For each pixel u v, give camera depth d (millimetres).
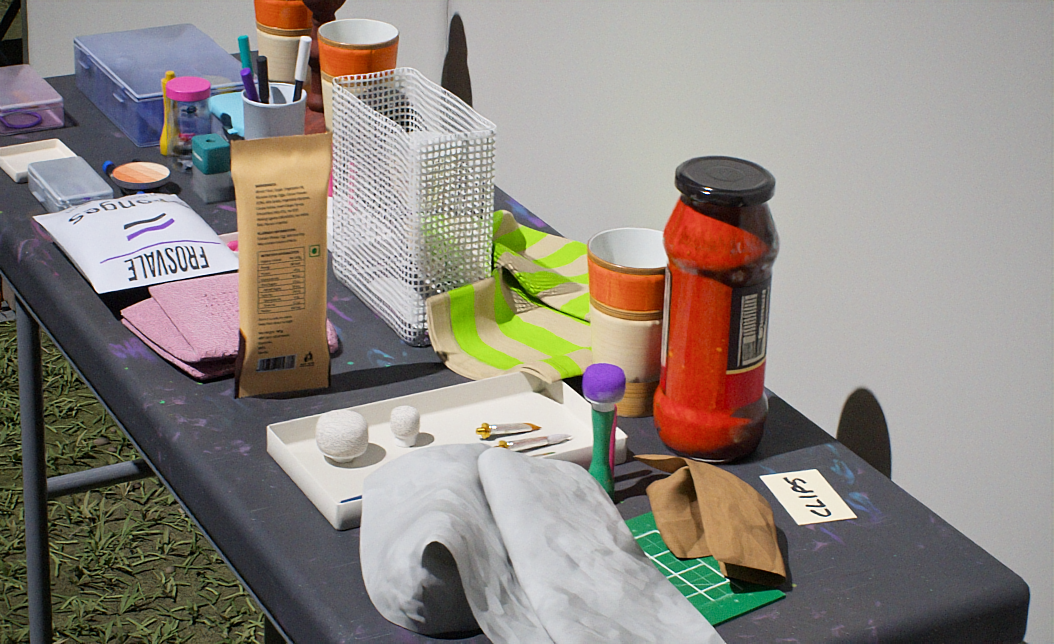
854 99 1742
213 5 2899
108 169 2121
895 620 1497
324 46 2142
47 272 1931
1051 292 1573
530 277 1892
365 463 1648
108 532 3187
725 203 1608
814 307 1825
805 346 1843
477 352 1814
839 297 1793
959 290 1663
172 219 1912
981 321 1645
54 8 3492
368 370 1788
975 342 1654
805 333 1840
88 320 1849
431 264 1810
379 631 1453
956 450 1689
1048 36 1544
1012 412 1626
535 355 1814
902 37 1681
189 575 3095
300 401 1735
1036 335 1593
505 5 2214
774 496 1636
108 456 3385
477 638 1451
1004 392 1632
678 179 1628
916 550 1576
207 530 1641
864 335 1771
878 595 1521
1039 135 1565
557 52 2137
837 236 1785
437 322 1805
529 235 2031
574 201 2146
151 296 1894
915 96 1677
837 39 1751
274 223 1681
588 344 1822
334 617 1467
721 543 1501
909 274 1712
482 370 1785
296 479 1614
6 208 2049
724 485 1542
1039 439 1602
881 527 1603
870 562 1559
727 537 1506
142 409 1734
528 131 2207
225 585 3072
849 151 1757
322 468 1638
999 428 1641
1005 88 1589
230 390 1746
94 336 1829
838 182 1774
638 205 2042
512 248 2002
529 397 1755
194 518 1729
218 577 3094
